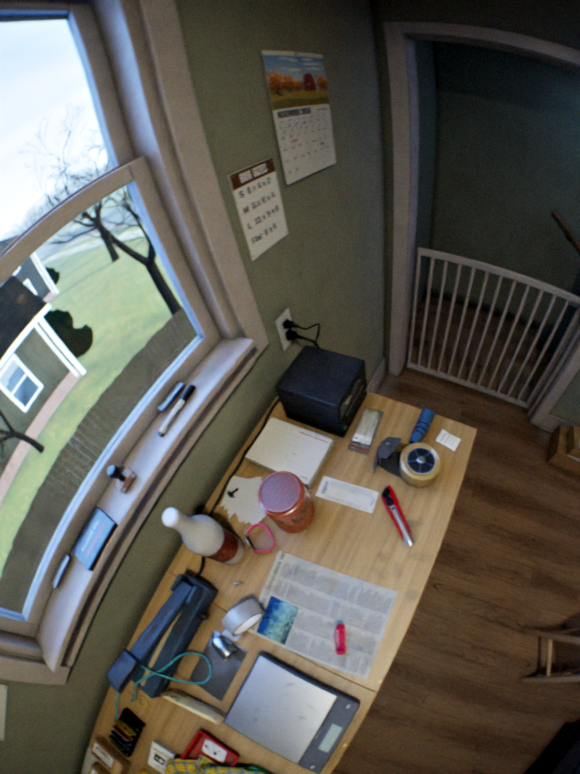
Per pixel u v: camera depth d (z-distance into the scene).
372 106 0.697
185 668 0.595
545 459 1.730
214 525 0.592
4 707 0.194
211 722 0.528
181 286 0.547
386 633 0.619
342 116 0.620
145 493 0.590
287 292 0.830
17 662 0.278
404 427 0.869
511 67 0.584
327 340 1.188
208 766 0.452
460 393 2.021
